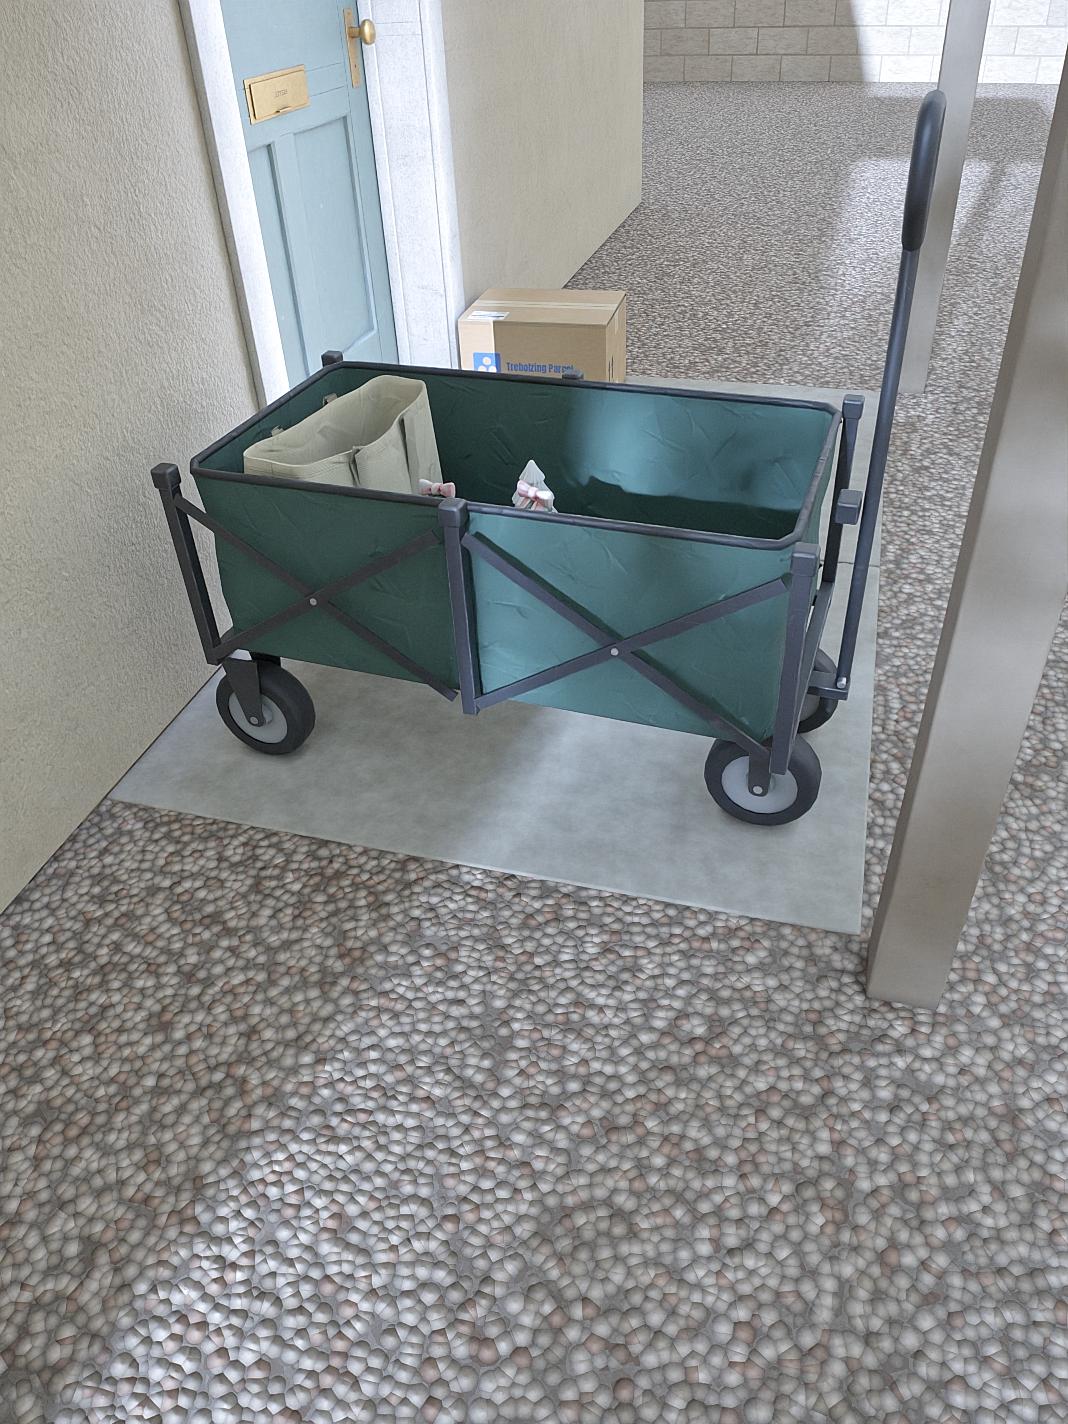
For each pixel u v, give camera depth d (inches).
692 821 62.83
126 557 65.83
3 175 51.75
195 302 68.92
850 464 61.99
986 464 36.29
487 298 116.62
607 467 67.26
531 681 55.25
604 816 63.51
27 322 54.88
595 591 52.10
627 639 51.47
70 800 63.78
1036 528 35.73
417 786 66.45
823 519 92.66
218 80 66.34
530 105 128.76
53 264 56.05
